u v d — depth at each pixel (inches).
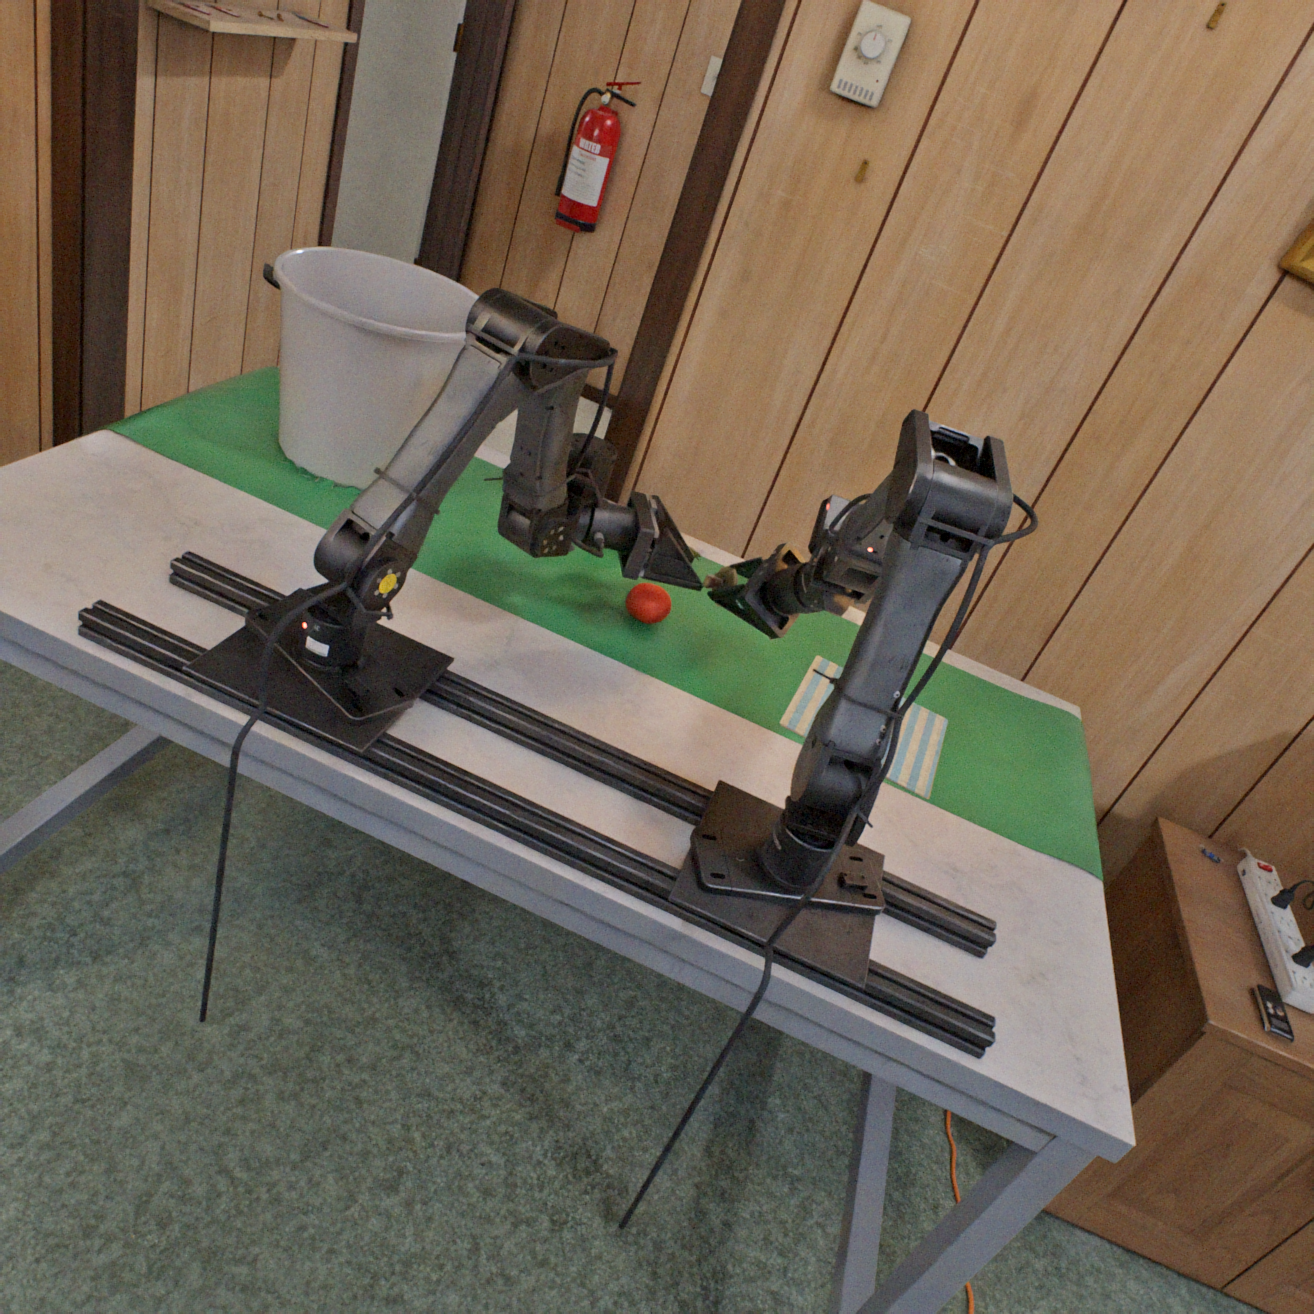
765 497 70.53
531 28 138.13
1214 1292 66.93
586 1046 66.86
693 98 137.08
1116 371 61.08
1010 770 52.40
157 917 64.54
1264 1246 61.52
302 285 53.84
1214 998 56.09
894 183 59.41
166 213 90.89
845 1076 71.50
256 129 97.74
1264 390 59.53
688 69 135.61
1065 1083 36.49
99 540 43.97
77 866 65.65
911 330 62.96
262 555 46.87
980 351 62.51
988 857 45.87
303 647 38.64
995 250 59.70
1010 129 56.68
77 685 40.00
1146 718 70.98
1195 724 70.27
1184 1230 63.06
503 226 151.63
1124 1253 67.15
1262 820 72.36
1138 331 59.77
